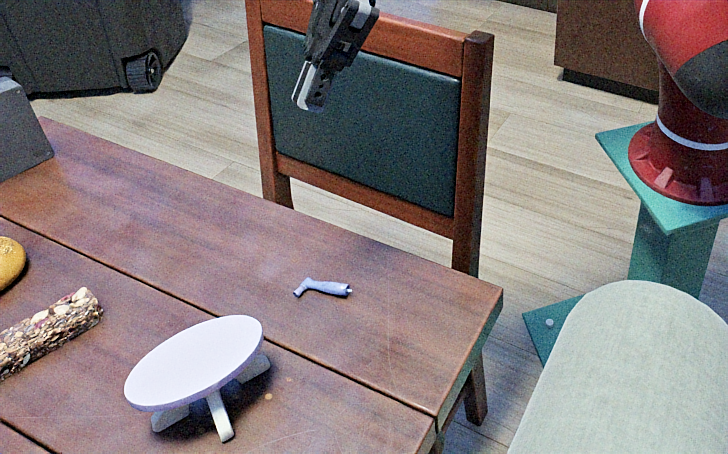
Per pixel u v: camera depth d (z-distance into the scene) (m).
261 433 0.481
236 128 1.983
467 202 0.877
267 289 0.596
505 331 1.384
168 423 0.480
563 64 2.181
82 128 1.954
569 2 2.050
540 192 1.778
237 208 0.687
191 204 0.690
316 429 0.485
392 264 0.628
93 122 1.983
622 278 1.523
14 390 0.502
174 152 1.870
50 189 0.702
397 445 0.477
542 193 1.775
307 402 0.503
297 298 0.589
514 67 2.374
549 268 1.542
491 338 1.368
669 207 0.918
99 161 0.746
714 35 0.630
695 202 0.920
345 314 0.576
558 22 2.105
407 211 0.945
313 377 0.522
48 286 0.590
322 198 1.724
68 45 1.972
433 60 0.818
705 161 0.923
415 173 0.901
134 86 2.081
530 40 2.566
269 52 0.938
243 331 0.496
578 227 1.665
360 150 0.932
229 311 0.574
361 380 0.521
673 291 0.443
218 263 0.621
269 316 0.571
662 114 0.943
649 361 0.388
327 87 0.498
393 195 0.948
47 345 0.527
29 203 0.682
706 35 0.640
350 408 0.500
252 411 0.495
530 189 1.787
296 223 0.671
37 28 1.926
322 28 0.492
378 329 0.563
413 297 0.595
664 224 0.888
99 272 0.606
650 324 0.412
